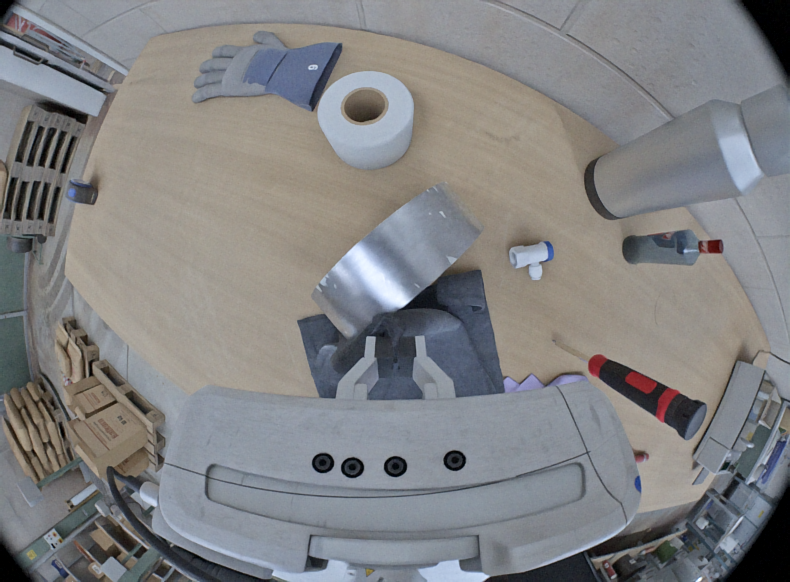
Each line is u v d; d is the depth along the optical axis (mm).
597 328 284
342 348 168
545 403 94
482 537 56
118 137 327
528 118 275
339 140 232
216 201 314
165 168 319
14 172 736
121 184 330
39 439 1080
